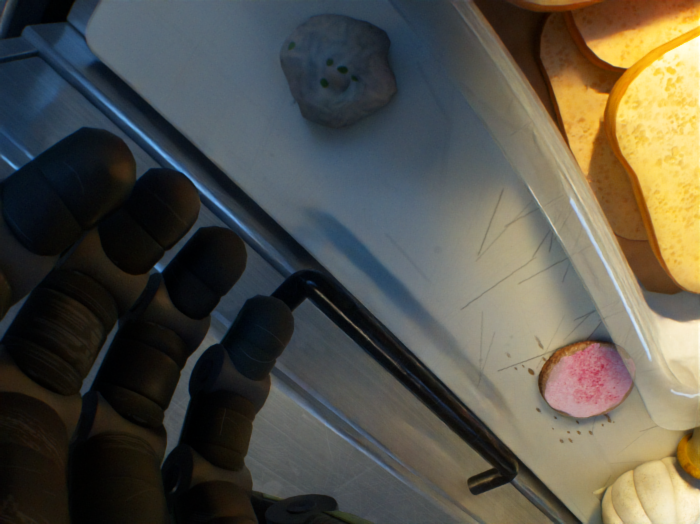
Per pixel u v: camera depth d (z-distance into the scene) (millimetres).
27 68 116
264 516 91
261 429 209
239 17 138
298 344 213
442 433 294
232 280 81
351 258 234
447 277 239
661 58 100
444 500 264
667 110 112
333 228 221
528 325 259
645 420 311
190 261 73
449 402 234
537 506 383
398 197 206
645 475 323
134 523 52
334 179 200
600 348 254
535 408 312
